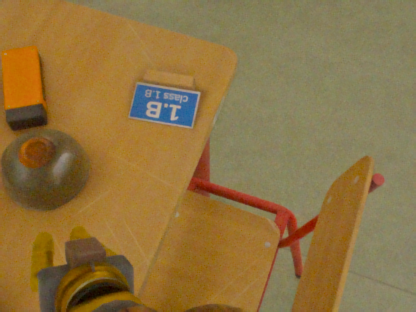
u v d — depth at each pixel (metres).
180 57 0.955
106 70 0.943
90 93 0.922
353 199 0.757
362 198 0.731
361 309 1.393
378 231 1.487
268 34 1.794
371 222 1.499
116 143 0.879
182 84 0.892
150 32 0.981
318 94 1.688
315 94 1.688
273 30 1.802
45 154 0.784
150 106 0.900
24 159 0.783
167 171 0.856
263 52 1.761
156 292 1.032
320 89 1.696
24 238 0.807
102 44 0.969
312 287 0.766
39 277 0.530
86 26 0.987
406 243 1.472
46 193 0.795
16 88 0.892
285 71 1.727
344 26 1.808
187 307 1.020
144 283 0.786
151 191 0.841
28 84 0.895
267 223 1.094
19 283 0.777
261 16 1.829
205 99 0.916
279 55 1.756
